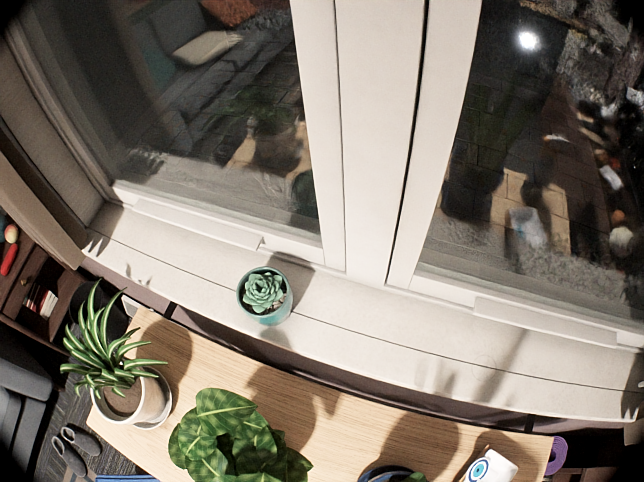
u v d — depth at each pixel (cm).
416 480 30.7
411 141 31.5
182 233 64.4
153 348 67.7
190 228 57.9
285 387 62.3
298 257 57.7
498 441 51.5
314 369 100.0
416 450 53.2
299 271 58.1
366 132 29.7
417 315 52.2
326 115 30.5
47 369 133.5
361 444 55.1
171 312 81.6
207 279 58.5
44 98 43.9
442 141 27.9
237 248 61.5
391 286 54.1
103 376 39.8
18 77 37.5
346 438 56.0
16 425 88.2
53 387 118.5
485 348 47.9
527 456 48.3
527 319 44.1
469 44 19.6
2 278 97.5
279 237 54.3
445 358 48.0
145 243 63.8
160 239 64.0
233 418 36.2
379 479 40.9
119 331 141.6
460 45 19.9
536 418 74.2
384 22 20.2
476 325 50.2
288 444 55.9
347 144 31.8
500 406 42.6
